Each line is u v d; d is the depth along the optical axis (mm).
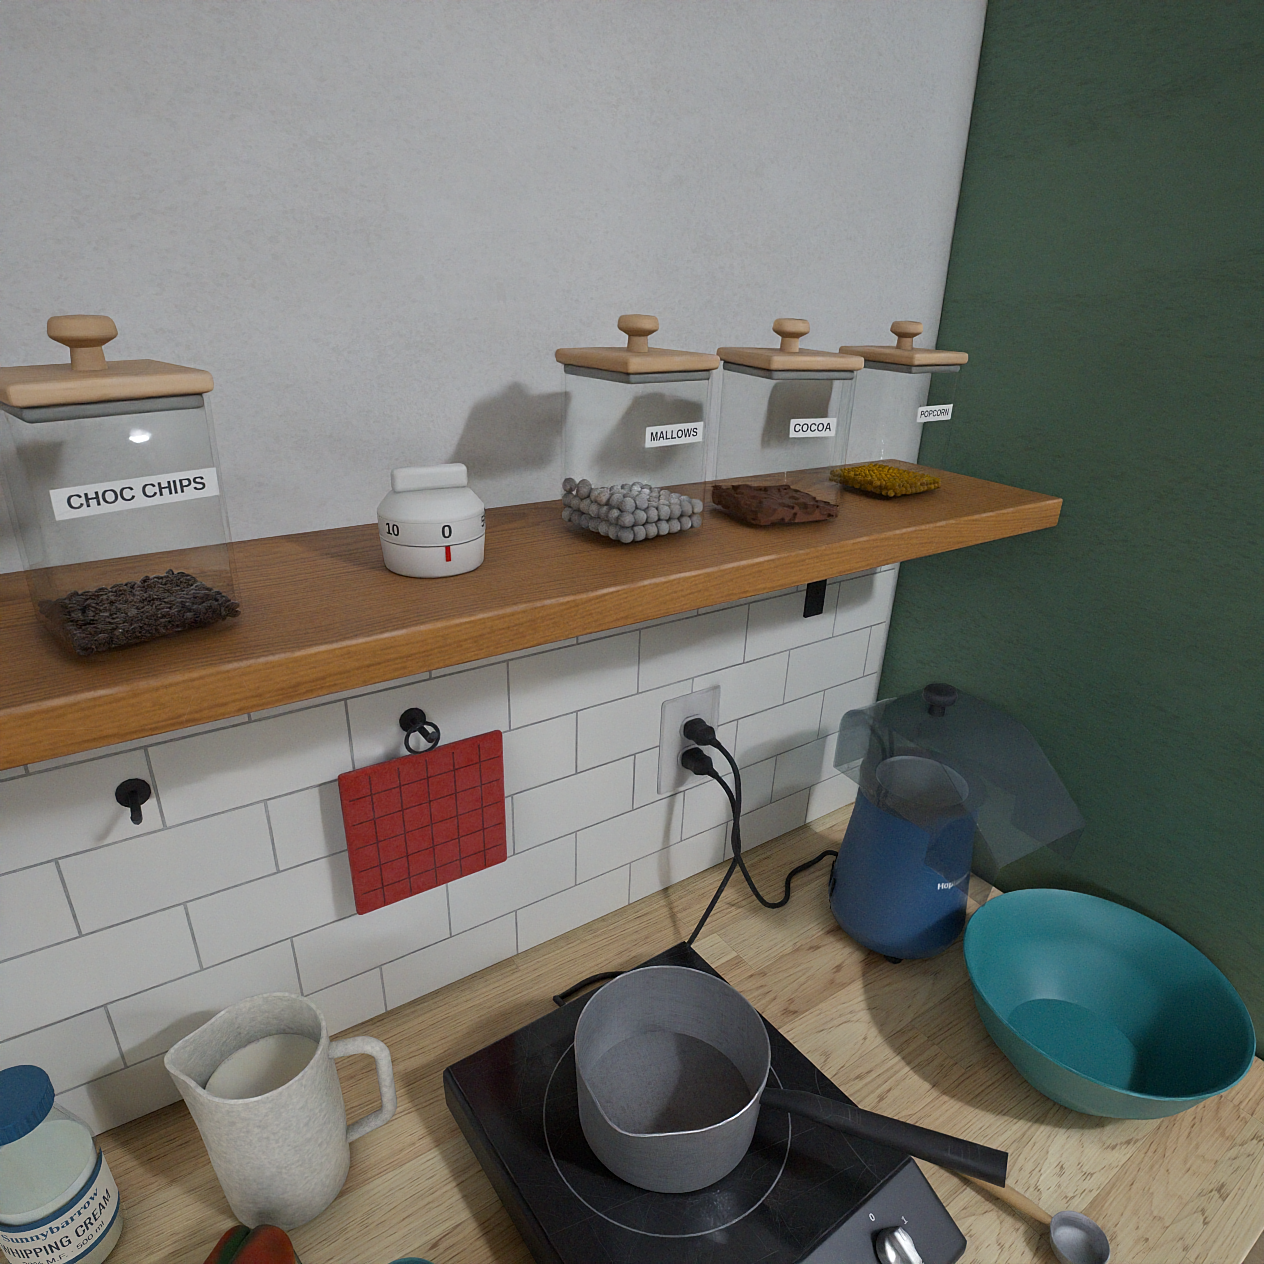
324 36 502
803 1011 825
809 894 991
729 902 973
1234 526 722
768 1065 608
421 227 578
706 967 803
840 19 715
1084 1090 653
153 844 611
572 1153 620
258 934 691
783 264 776
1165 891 838
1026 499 789
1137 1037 784
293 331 554
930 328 929
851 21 722
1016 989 834
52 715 354
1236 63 645
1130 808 855
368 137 538
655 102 645
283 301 544
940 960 894
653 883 976
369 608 466
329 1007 762
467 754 716
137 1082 672
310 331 560
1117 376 781
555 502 709
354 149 535
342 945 746
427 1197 637
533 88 587
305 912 711
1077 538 848
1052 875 949
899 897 855
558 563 553
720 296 747
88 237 470
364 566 535
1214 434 720
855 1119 558
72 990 613
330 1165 611
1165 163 706
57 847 571
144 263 491
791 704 1008
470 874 768
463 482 529
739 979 863
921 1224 595
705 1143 566
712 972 797
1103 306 779
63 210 459
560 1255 550
